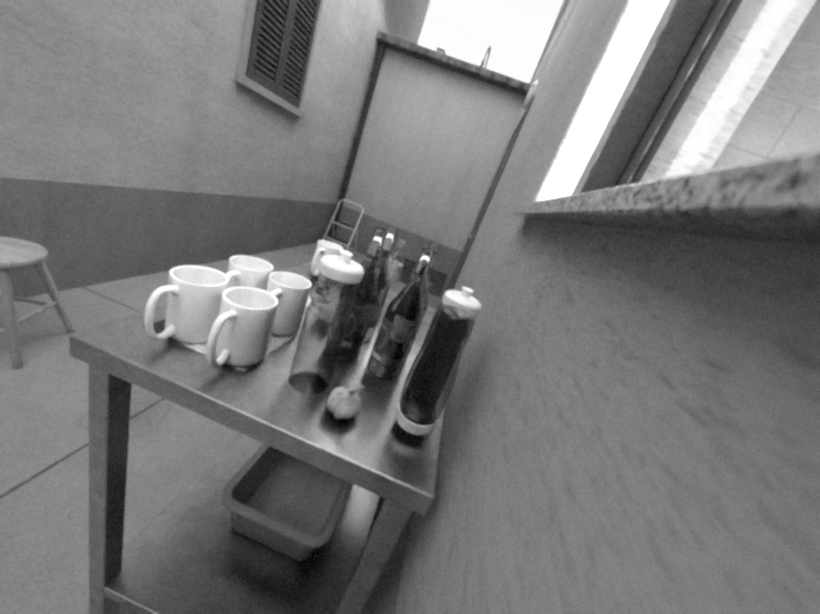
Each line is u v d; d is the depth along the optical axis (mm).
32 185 1529
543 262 444
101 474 572
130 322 537
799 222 99
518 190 1046
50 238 1678
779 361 113
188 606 708
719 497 114
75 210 1737
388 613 505
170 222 2329
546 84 1676
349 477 446
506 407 360
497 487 300
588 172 635
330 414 505
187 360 503
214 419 462
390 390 620
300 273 1034
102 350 464
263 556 842
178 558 777
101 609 715
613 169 622
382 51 4311
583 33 1015
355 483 447
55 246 1713
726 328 138
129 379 470
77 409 1229
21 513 899
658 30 566
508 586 219
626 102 588
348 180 4893
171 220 2330
